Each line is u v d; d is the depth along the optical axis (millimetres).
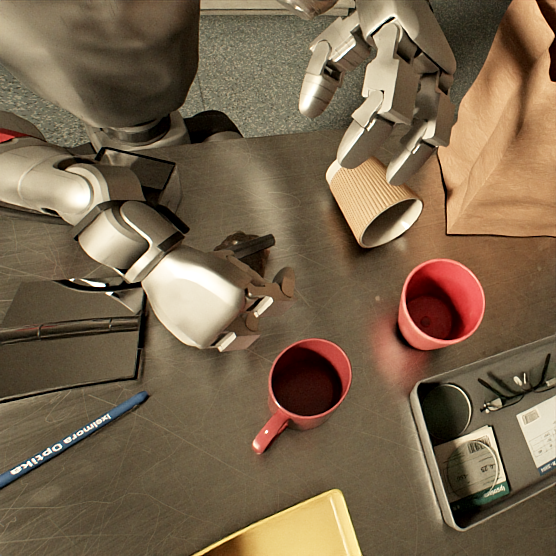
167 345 547
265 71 1828
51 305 499
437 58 365
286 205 685
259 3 1820
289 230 670
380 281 688
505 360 702
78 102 625
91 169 431
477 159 702
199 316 454
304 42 1968
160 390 524
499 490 612
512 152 590
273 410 530
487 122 683
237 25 1874
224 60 1777
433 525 571
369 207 639
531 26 565
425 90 381
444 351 677
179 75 684
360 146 330
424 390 637
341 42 379
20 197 433
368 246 685
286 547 501
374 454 583
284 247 656
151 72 642
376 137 335
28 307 493
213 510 494
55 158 439
